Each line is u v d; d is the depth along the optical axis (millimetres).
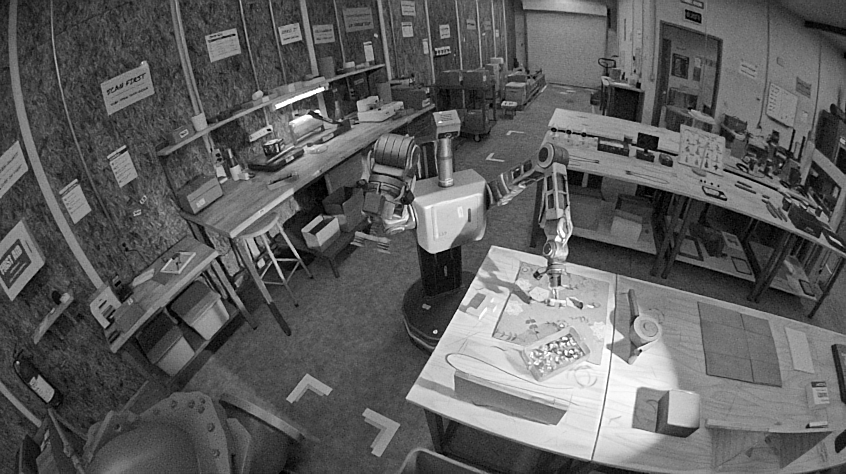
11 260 577
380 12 2999
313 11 2252
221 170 2001
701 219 2178
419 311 1744
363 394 1622
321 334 1989
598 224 2309
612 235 2180
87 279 1177
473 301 1100
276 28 2007
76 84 817
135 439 536
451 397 821
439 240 1328
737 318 786
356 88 3104
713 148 1707
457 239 1359
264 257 2589
